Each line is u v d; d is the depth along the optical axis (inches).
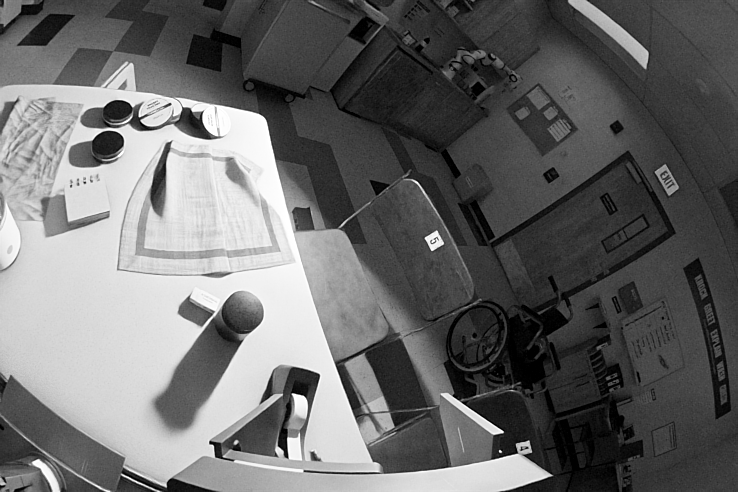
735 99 20.51
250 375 15.27
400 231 41.05
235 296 14.41
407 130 134.88
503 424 31.16
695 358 58.55
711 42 18.54
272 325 17.99
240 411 13.67
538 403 95.51
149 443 9.38
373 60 93.26
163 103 18.16
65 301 9.51
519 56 112.81
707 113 35.86
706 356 54.19
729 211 43.22
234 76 74.71
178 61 61.60
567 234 109.65
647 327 79.05
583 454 89.31
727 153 33.87
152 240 14.94
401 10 91.24
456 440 4.40
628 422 76.95
